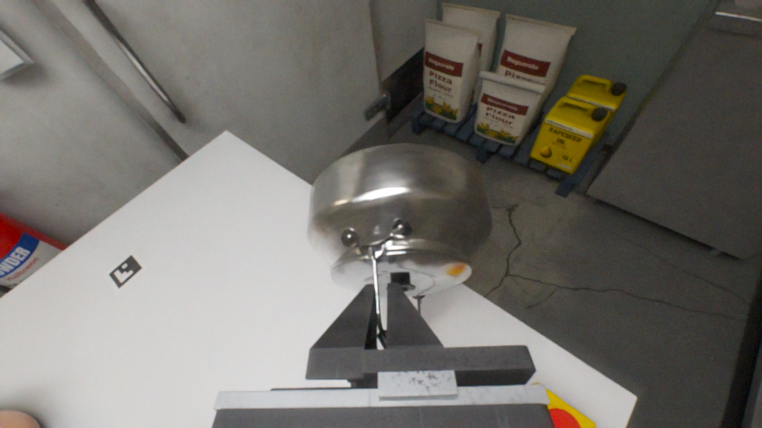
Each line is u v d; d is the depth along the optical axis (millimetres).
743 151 960
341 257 215
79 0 633
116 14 688
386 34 1528
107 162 888
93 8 611
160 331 524
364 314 134
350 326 120
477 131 1720
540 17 1453
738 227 1123
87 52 681
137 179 973
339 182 210
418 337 106
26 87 692
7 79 663
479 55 1500
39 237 746
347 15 1183
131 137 904
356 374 94
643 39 1263
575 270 1373
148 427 443
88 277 613
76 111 780
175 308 545
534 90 1376
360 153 211
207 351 493
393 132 2027
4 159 720
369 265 204
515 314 1309
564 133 1339
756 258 1282
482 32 1534
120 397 472
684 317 1204
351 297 508
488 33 1525
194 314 533
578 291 1321
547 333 1249
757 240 1110
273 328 498
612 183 1337
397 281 234
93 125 821
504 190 1669
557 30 1330
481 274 1428
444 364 90
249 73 998
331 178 218
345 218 204
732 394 1049
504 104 1482
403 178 194
